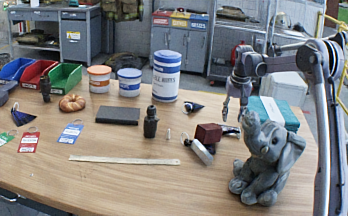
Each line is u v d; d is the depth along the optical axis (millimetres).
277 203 617
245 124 552
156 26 3971
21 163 819
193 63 3653
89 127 1009
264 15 3522
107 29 4419
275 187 608
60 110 1122
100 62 4247
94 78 1235
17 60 1483
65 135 960
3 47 5100
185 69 3727
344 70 2517
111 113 1060
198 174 764
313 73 343
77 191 717
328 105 354
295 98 2459
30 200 803
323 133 313
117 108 1094
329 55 361
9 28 4230
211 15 3833
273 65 608
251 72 663
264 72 652
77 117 1073
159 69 1124
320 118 322
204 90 3320
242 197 634
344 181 303
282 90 2483
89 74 1249
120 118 1026
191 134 954
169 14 3599
